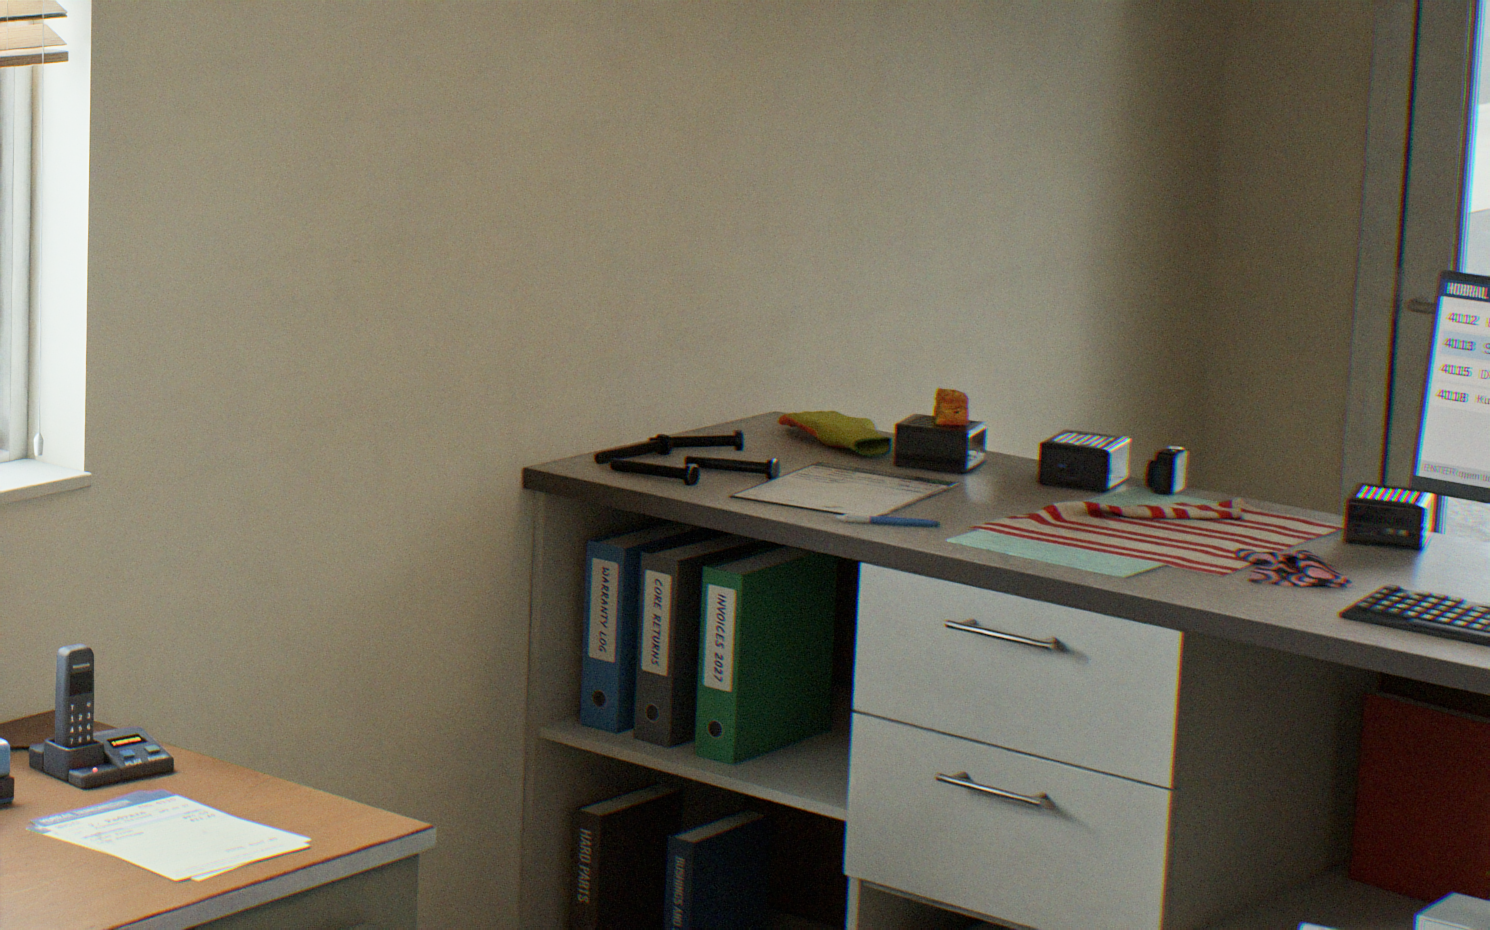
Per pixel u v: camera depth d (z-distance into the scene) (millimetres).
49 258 4998
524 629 5722
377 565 5451
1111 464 5531
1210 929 5005
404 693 5534
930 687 5175
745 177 5985
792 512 5375
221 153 5103
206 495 5169
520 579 5699
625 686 5706
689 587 5613
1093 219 6779
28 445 5066
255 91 5136
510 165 5554
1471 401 4960
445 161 5445
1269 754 5097
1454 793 5072
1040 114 6602
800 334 6153
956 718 5148
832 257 6191
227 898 4261
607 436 5810
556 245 5657
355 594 5424
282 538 5294
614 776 5903
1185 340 7081
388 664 5498
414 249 5420
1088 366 6833
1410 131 6797
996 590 5088
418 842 4498
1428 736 5098
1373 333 6870
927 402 6457
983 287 6539
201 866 4339
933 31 6323
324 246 5279
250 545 5247
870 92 6210
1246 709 5031
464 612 5611
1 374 5037
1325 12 6891
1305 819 5202
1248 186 7042
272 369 5233
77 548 5000
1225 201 7081
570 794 5826
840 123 6158
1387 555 5145
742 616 5515
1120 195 6838
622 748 5629
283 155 5193
